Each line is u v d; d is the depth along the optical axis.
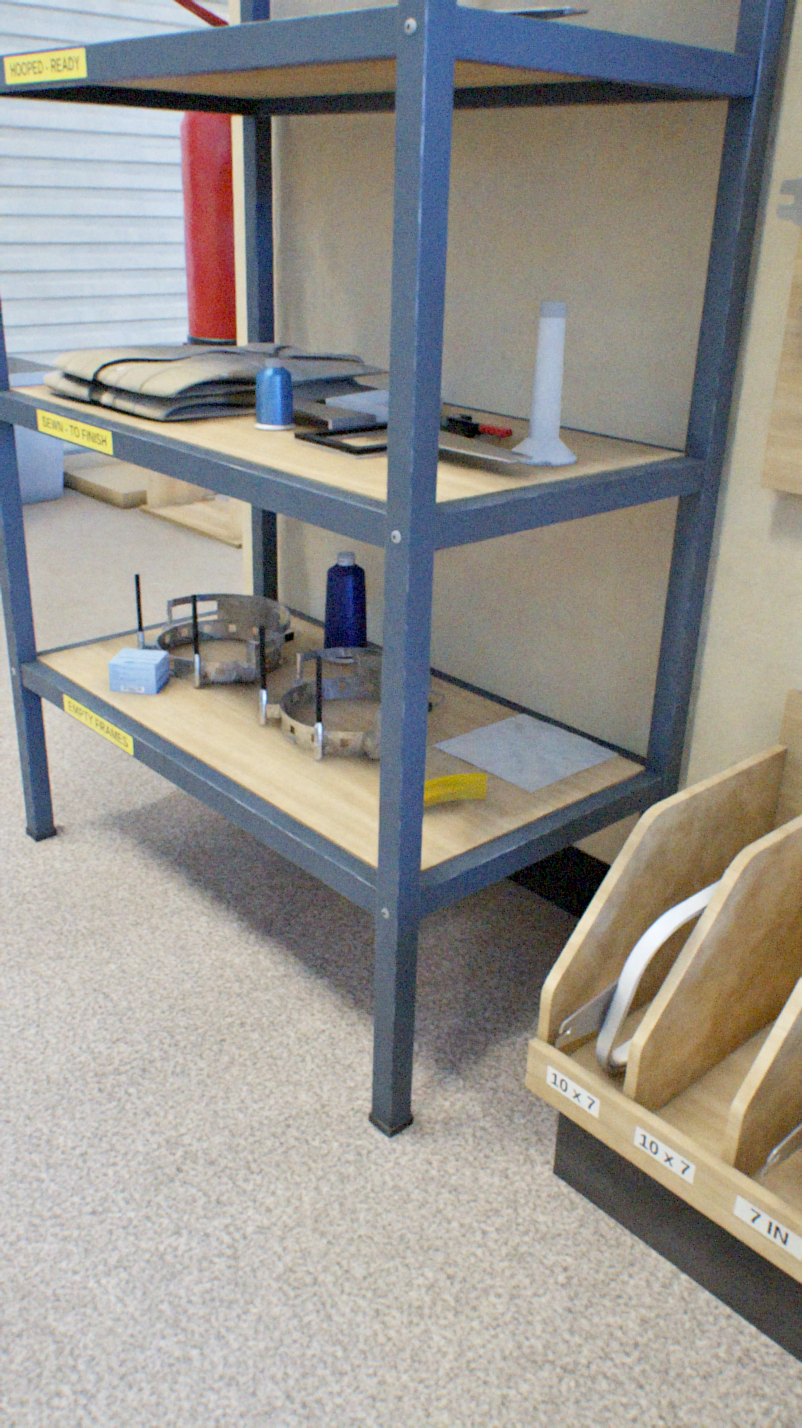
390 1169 1.159
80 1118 1.210
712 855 1.194
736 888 1.025
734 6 1.110
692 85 1.008
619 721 1.437
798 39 1.074
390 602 0.984
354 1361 0.967
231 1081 1.266
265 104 1.564
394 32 0.829
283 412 1.261
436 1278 1.044
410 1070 1.185
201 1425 0.914
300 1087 1.261
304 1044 1.325
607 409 1.334
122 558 3.025
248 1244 1.071
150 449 1.213
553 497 1.057
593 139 1.260
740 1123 0.937
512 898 1.613
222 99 1.546
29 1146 1.172
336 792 1.281
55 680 1.551
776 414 1.143
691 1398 0.946
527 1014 1.385
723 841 1.201
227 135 1.740
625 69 0.948
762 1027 1.165
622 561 1.373
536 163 1.322
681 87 1.001
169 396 1.265
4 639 2.466
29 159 3.611
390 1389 0.946
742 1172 0.973
